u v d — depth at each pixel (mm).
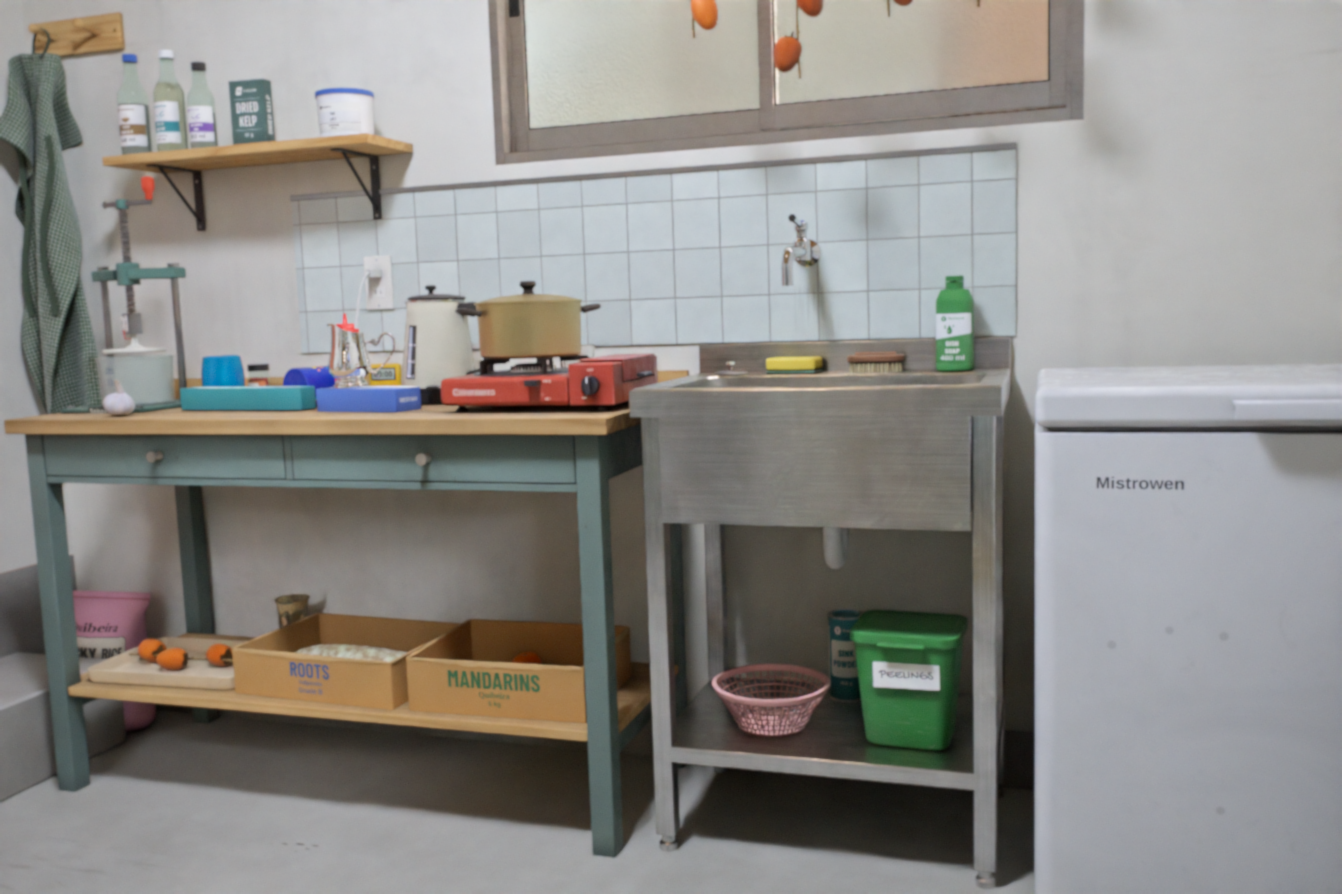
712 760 2077
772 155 2349
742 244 2383
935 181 2252
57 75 2796
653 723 2104
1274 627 1610
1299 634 1601
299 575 2821
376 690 2261
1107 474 1654
